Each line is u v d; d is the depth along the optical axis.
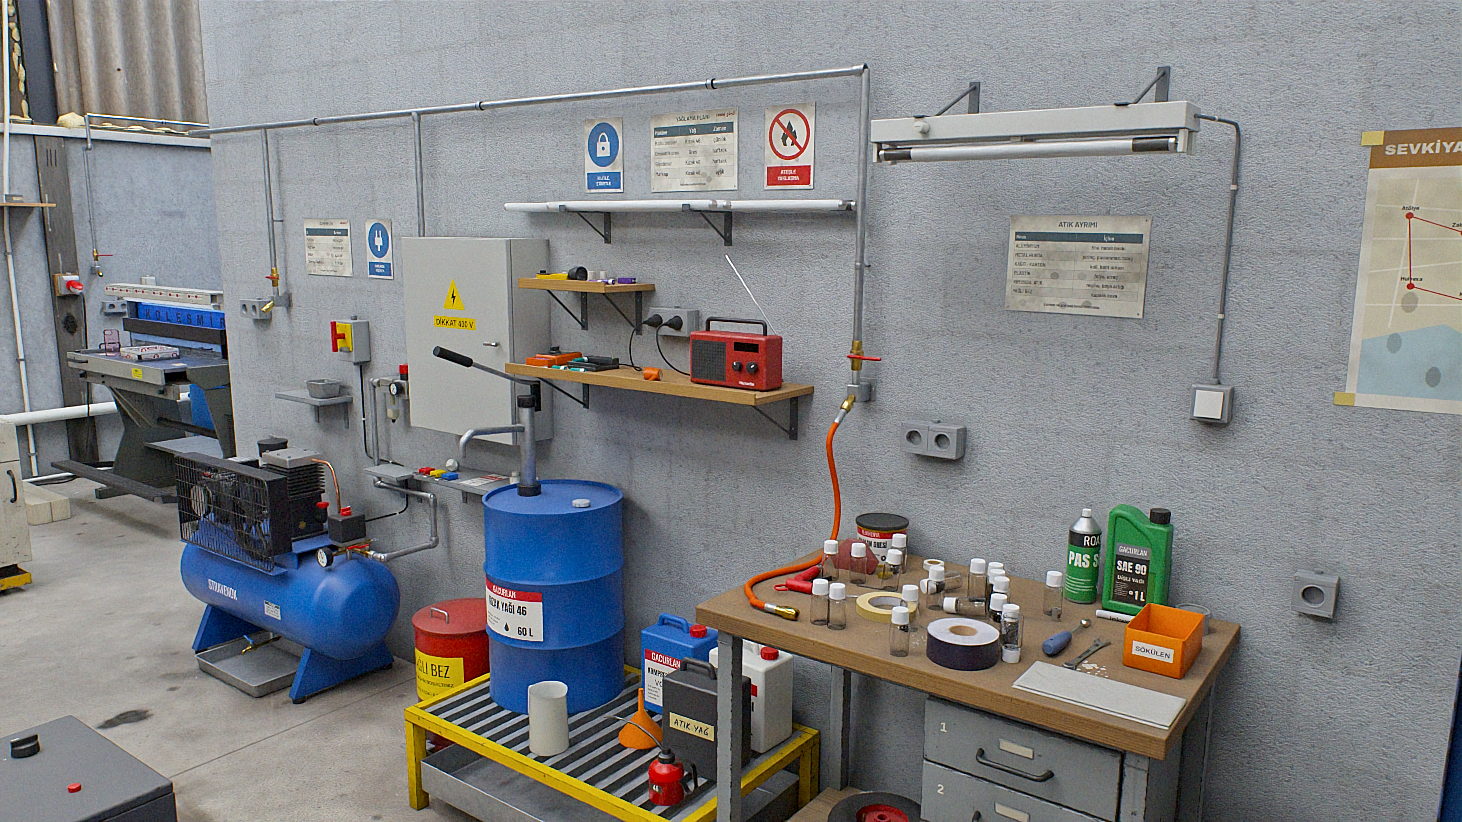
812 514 2.672
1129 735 1.629
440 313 3.191
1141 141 1.823
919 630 2.021
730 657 2.158
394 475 3.554
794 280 2.600
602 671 2.870
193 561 3.871
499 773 2.955
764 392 2.492
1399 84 1.796
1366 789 1.989
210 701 3.531
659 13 2.732
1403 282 1.833
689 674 2.542
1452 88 1.753
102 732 3.307
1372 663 1.951
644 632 2.816
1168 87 2.018
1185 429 2.091
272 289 4.060
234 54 3.979
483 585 3.534
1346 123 1.851
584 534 2.759
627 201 2.678
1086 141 1.882
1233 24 1.935
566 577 2.755
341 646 3.474
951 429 2.344
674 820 2.323
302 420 4.068
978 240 2.295
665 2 2.715
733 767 2.210
